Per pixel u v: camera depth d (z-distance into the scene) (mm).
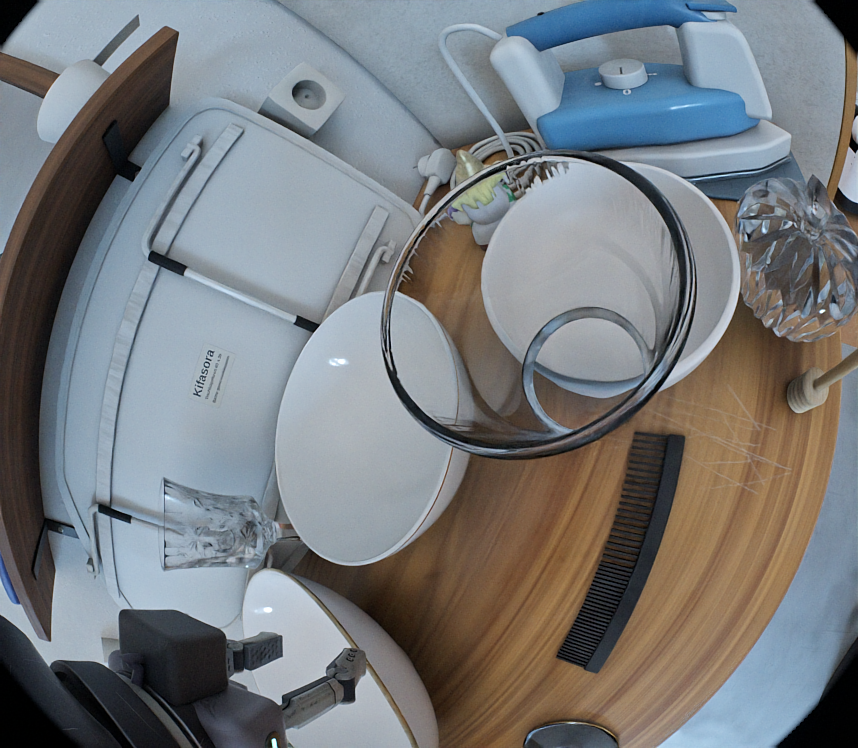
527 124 300
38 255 71
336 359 255
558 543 151
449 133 365
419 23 191
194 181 173
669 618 87
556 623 127
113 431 154
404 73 272
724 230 92
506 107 285
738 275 85
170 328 186
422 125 373
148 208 156
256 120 191
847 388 76
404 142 360
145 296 166
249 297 213
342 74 264
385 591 211
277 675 170
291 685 165
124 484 161
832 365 61
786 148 71
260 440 241
